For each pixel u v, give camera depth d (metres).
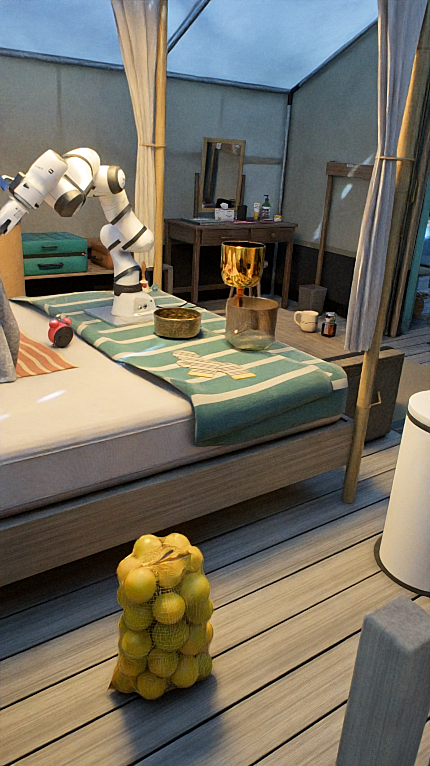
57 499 1.608
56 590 1.790
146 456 1.732
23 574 1.579
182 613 1.328
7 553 1.528
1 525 1.507
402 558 1.871
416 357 4.136
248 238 4.705
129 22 2.724
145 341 2.313
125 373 1.989
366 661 0.338
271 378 2.004
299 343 2.778
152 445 1.731
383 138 1.785
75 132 4.149
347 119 4.629
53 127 4.047
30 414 1.648
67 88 4.016
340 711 1.453
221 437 1.869
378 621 0.328
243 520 2.185
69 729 1.368
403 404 3.305
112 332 2.397
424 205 4.315
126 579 1.309
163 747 1.352
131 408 1.725
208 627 1.500
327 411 2.126
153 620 1.380
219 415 1.807
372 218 1.869
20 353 2.109
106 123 4.254
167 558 1.351
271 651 1.617
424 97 3.883
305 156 5.071
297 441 2.054
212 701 1.459
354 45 4.460
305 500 2.336
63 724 1.379
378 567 1.976
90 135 4.215
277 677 1.540
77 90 4.062
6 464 1.477
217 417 1.802
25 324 2.454
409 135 1.825
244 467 1.942
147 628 1.383
